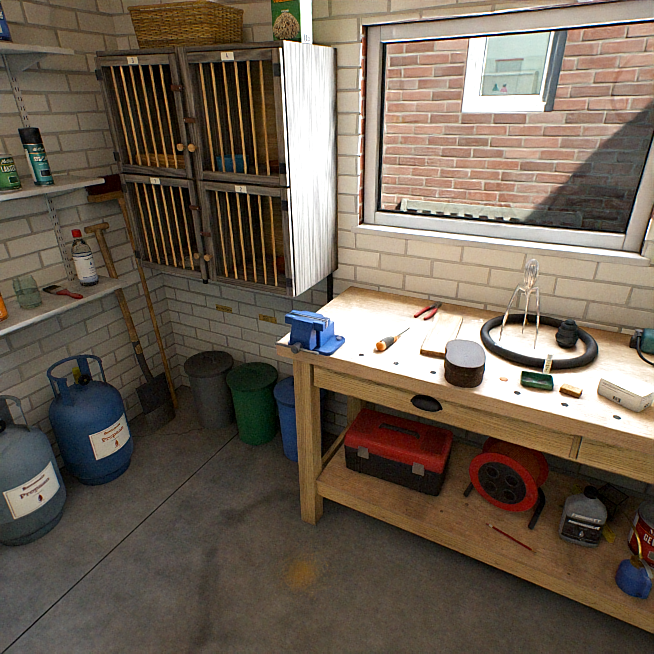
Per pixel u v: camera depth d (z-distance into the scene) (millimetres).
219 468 2315
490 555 1634
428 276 1905
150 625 1648
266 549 1903
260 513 2064
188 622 1653
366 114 1814
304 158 1662
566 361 1425
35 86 1901
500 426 1398
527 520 1714
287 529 1986
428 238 1827
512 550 1605
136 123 1975
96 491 2200
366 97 1790
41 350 2130
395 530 1974
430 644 1576
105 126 2190
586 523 1574
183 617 1669
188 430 2581
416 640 1588
